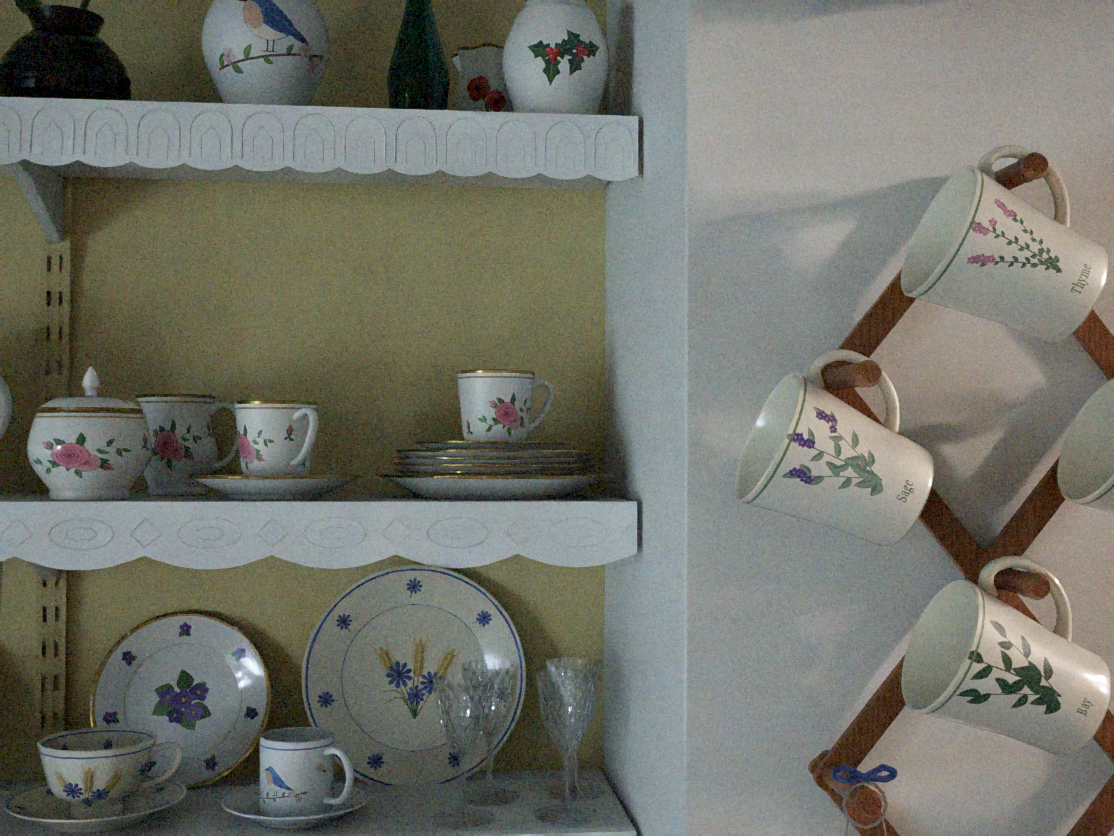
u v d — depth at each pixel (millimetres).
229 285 1238
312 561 1021
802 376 828
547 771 1240
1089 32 925
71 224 1217
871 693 898
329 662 1218
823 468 803
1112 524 919
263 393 1239
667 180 957
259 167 1023
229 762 1185
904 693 853
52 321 1210
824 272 901
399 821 1071
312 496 1073
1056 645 818
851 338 883
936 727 902
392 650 1234
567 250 1272
